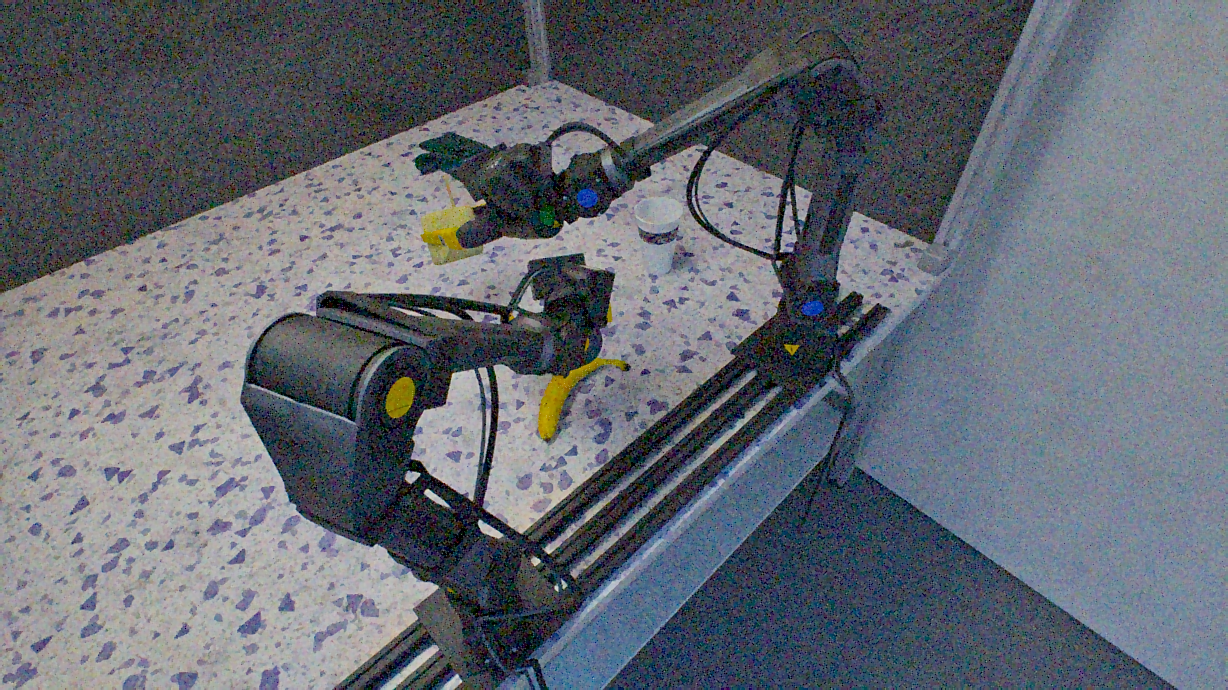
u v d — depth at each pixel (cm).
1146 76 79.6
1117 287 95.1
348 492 33.3
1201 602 112.1
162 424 88.1
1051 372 110.4
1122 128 84.3
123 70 106.6
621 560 69.7
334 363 31.4
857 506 158.4
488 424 85.7
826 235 71.5
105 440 86.5
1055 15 76.4
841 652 134.3
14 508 79.4
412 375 33.8
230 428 87.1
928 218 107.4
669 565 124.7
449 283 107.7
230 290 108.8
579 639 115.4
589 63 151.9
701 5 118.7
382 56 135.9
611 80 149.2
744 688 130.1
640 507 75.8
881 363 126.7
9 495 80.8
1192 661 119.9
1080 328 102.6
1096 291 97.7
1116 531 117.4
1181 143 80.5
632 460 78.7
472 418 86.6
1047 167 93.7
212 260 115.2
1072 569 129.9
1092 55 82.6
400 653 63.2
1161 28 76.2
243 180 129.2
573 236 115.9
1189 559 109.5
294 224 122.5
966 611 139.2
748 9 111.7
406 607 68.4
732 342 94.9
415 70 142.7
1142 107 81.5
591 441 83.0
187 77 113.4
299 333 32.9
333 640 66.3
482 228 76.6
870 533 153.1
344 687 61.2
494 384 52.9
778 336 85.4
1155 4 75.5
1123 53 80.1
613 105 153.6
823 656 133.9
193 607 69.4
